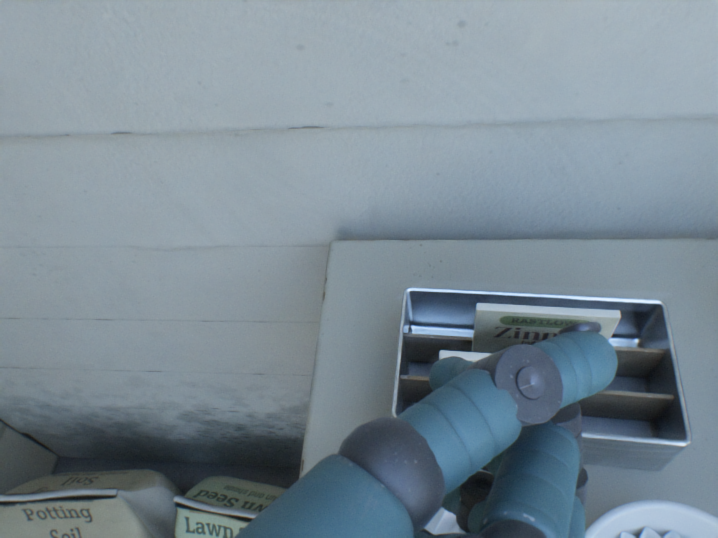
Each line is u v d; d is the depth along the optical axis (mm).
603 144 453
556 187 492
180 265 636
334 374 457
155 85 434
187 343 788
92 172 522
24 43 414
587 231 531
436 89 417
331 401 444
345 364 461
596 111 421
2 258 652
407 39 388
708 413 410
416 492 108
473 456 116
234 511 911
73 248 627
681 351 437
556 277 485
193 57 412
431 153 474
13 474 1149
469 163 479
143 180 525
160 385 919
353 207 531
